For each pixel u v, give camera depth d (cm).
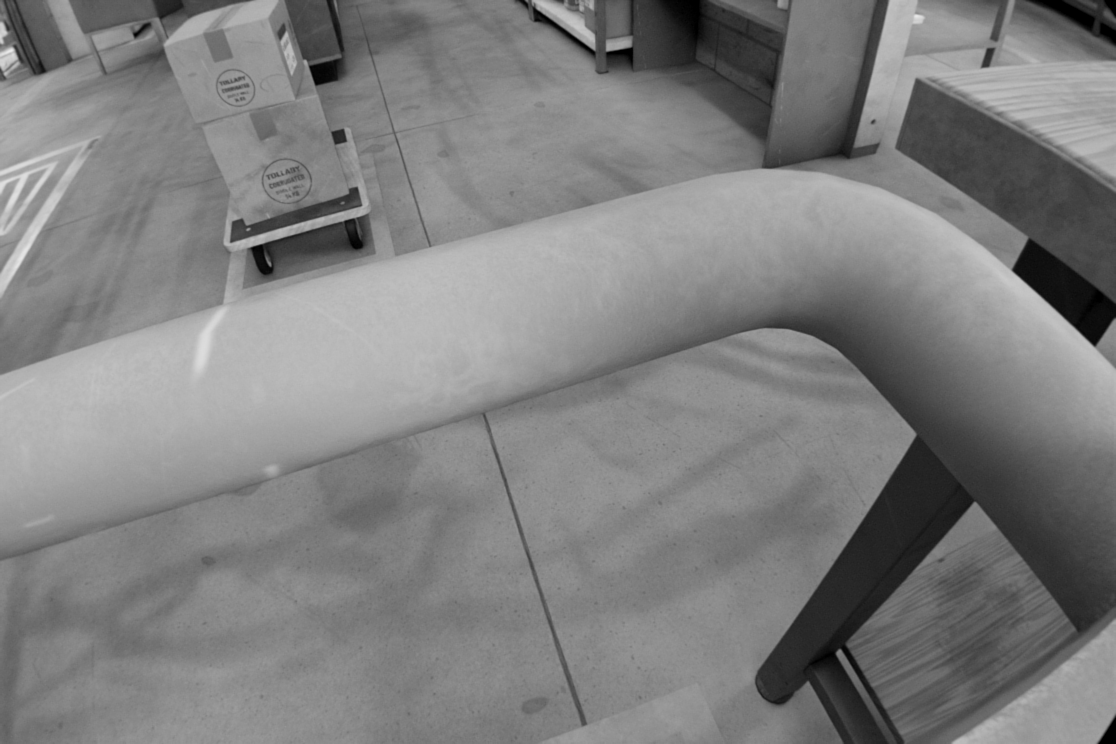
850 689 59.4
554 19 274.2
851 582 49.2
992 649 58.3
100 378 8.3
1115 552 6.8
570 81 238.1
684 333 10.2
